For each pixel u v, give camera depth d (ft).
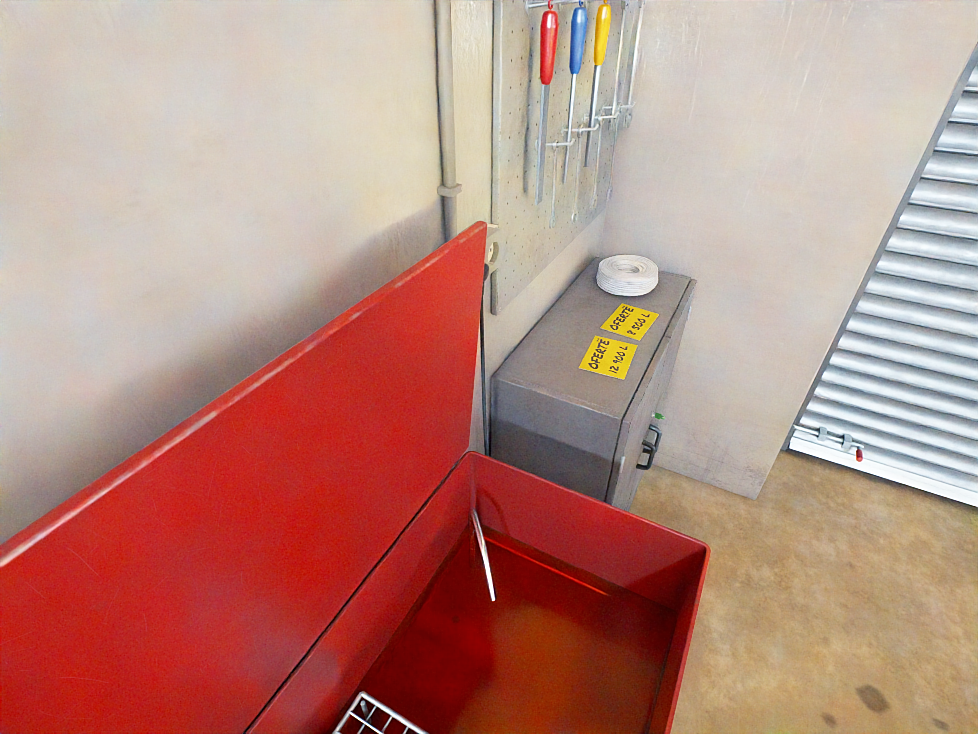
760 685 4.800
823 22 3.870
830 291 4.815
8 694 1.092
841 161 4.262
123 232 1.343
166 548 1.336
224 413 1.346
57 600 1.114
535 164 3.361
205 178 1.495
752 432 5.985
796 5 3.890
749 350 5.482
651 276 4.780
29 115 1.111
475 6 2.399
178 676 1.563
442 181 2.575
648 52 4.491
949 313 5.502
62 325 1.281
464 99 2.538
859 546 5.978
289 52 1.617
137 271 1.403
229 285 1.669
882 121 4.010
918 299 5.536
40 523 1.048
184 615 1.489
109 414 1.448
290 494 1.739
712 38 4.231
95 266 1.308
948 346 5.662
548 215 3.830
